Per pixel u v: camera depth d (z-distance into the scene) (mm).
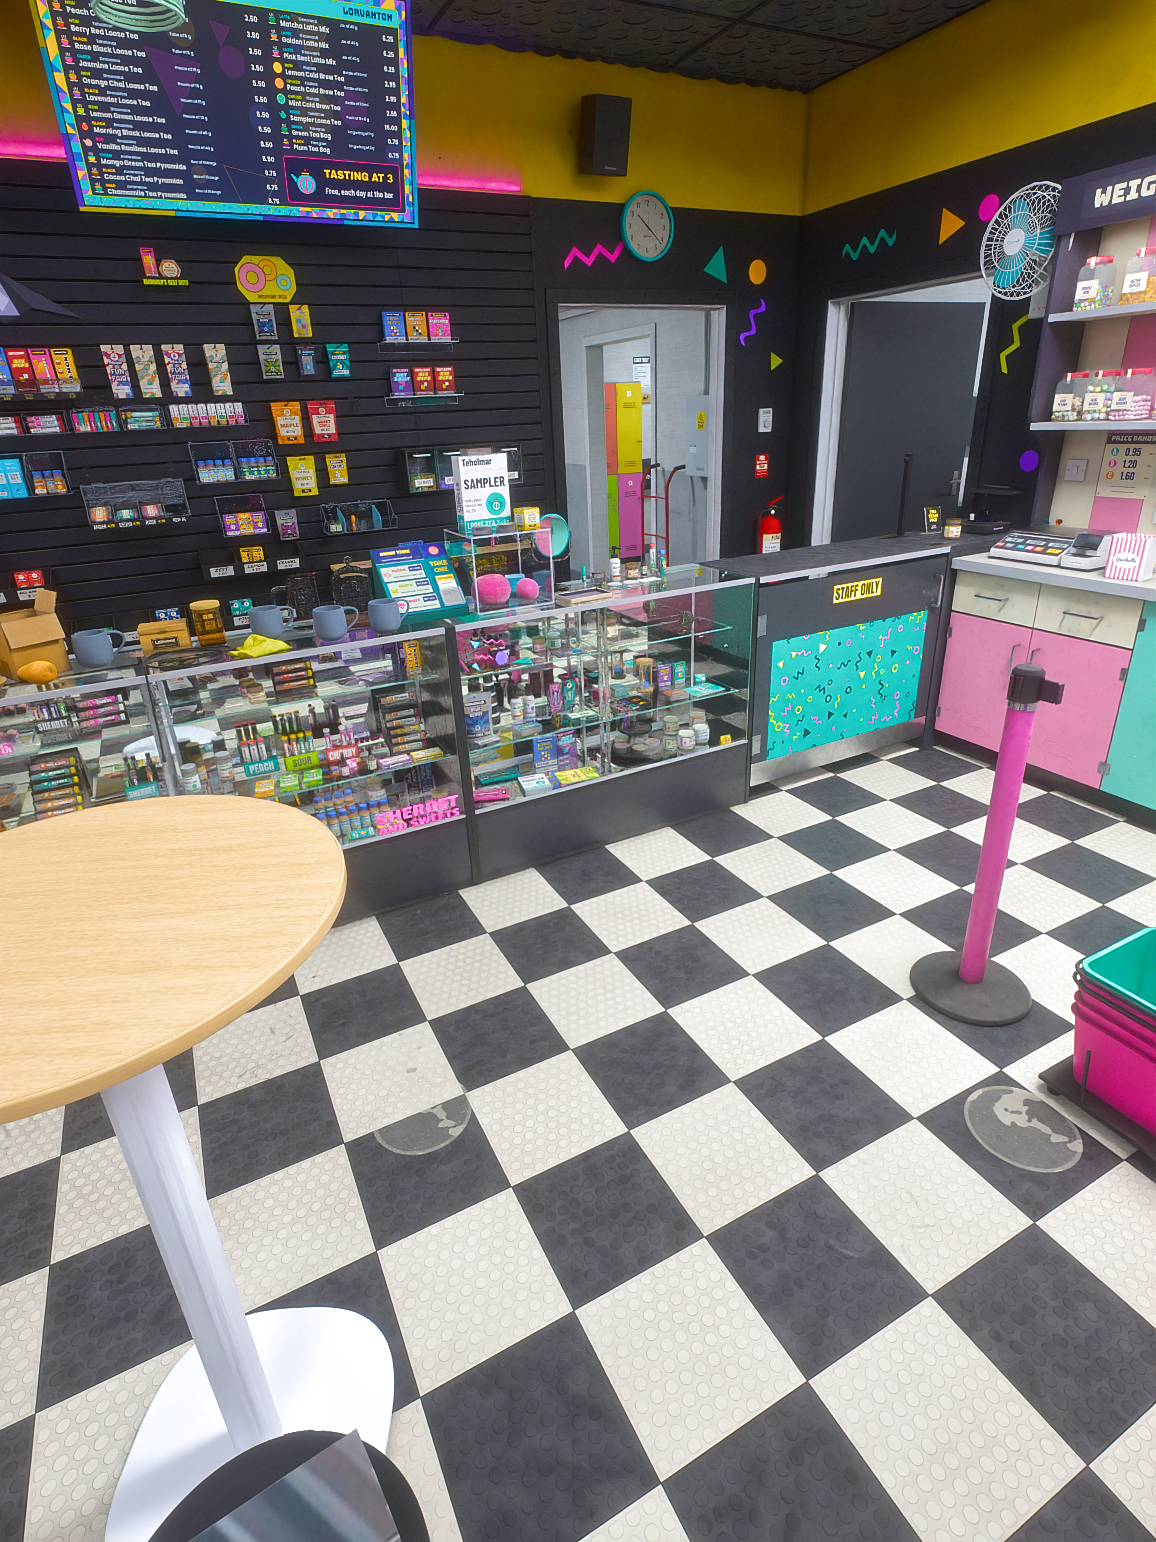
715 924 2598
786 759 3394
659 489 6315
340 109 3015
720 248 4322
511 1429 1332
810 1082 1979
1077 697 3115
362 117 3059
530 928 2624
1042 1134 1811
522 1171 1784
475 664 2587
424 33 3384
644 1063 2061
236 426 3545
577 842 3027
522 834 2898
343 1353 1435
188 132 2858
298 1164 1828
